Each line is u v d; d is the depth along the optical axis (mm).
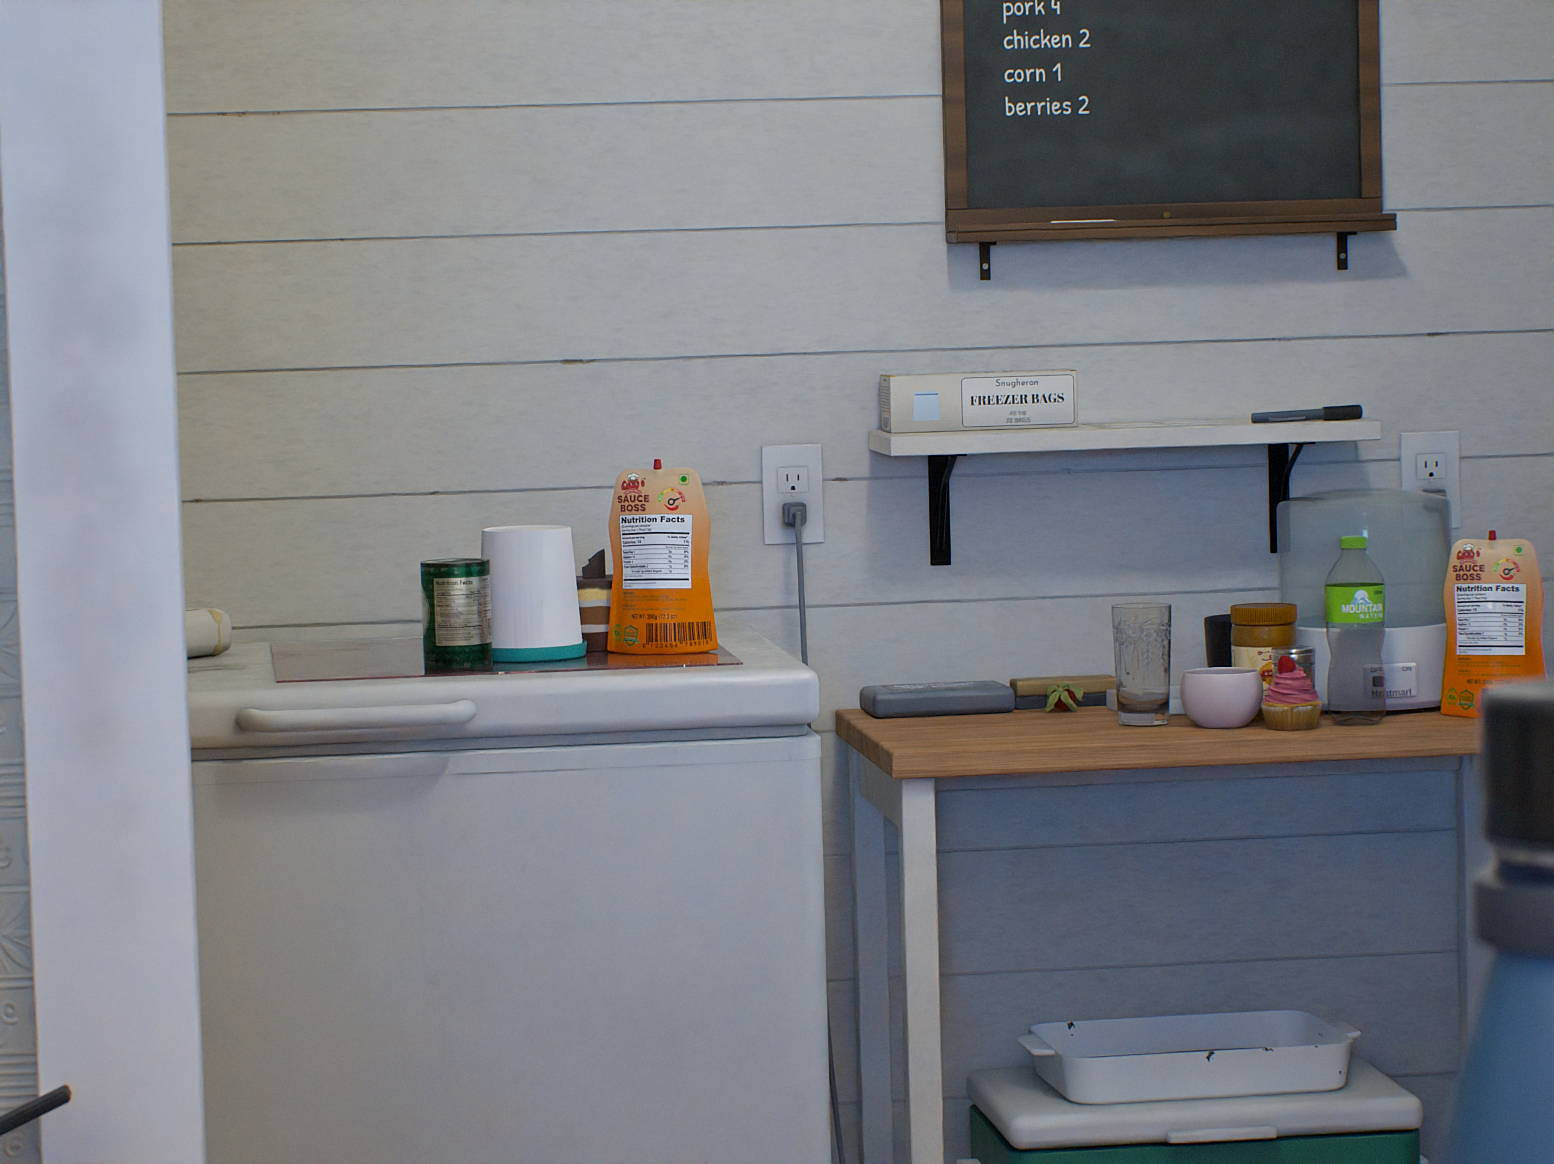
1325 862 5407
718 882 4677
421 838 4637
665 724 4657
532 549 4796
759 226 5270
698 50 5247
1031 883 5367
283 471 5227
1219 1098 5062
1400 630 5082
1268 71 5317
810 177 5273
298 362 5220
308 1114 4645
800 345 5286
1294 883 5404
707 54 5248
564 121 5235
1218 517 5360
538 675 4679
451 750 4649
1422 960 5430
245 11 5183
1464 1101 868
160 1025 2540
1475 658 5041
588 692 4643
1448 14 5347
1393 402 5375
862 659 5323
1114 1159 5001
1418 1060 5439
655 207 5255
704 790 4668
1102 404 5334
